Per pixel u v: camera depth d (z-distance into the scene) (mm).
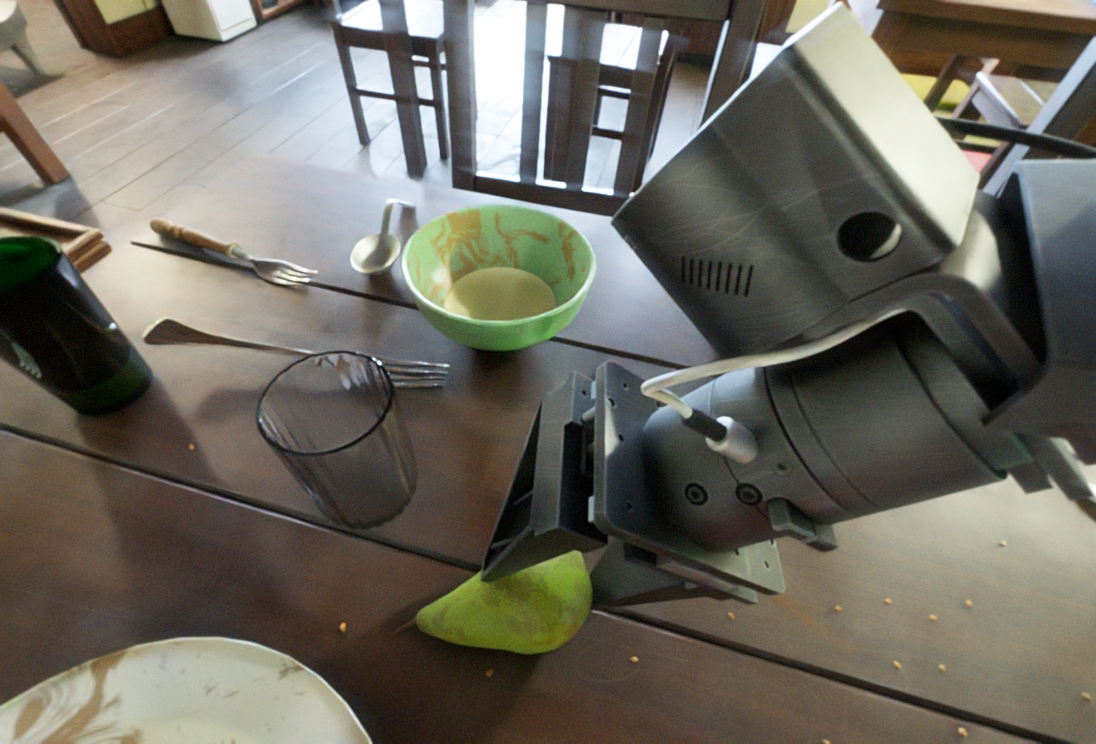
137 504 305
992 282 103
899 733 246
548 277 428
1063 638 278
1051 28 1189
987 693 259
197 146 2066
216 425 344
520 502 235
